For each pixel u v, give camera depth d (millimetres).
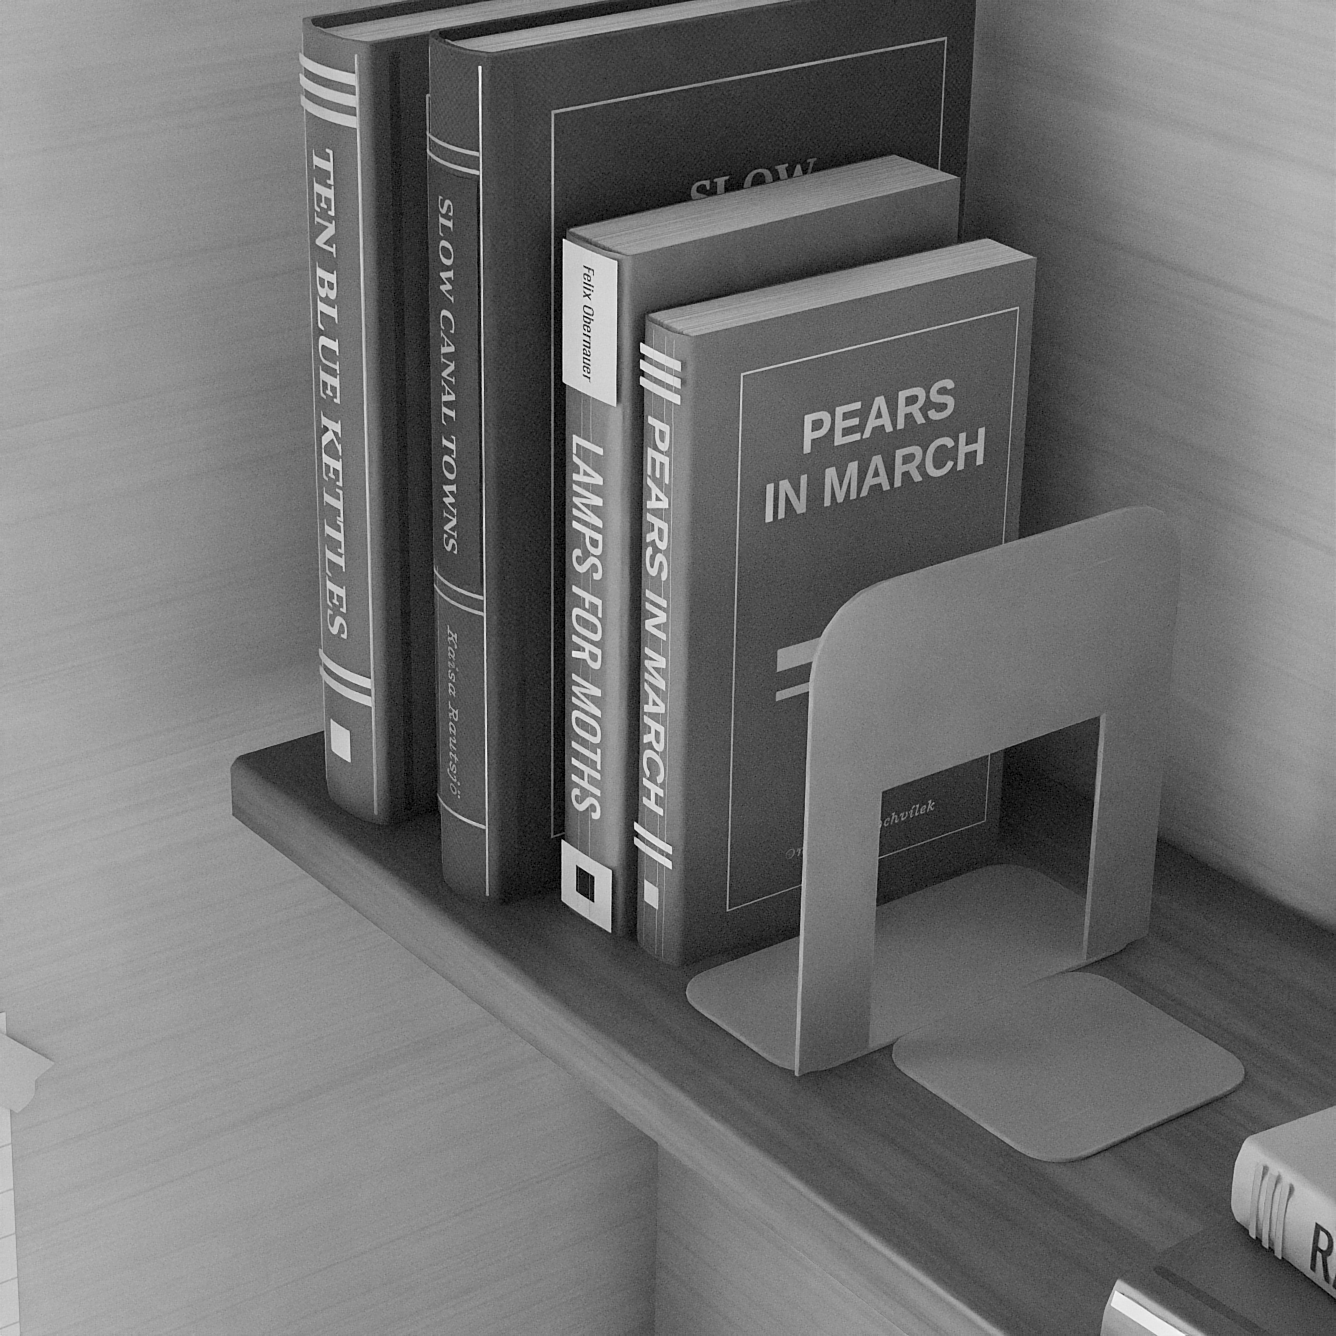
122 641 984
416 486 893
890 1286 754
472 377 825
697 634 823
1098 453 919
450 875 897
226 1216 1092
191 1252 1088
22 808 984
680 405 796
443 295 824
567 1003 846
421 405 884
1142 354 895
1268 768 895
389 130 846
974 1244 753
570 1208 1191
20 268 919
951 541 865
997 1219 762
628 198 828
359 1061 1103
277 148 956
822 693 769
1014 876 906
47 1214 1045
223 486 986
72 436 948
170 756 1010
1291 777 889
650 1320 1240
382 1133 1121
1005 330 848
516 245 812
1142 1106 803
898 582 772
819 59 850
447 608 862
